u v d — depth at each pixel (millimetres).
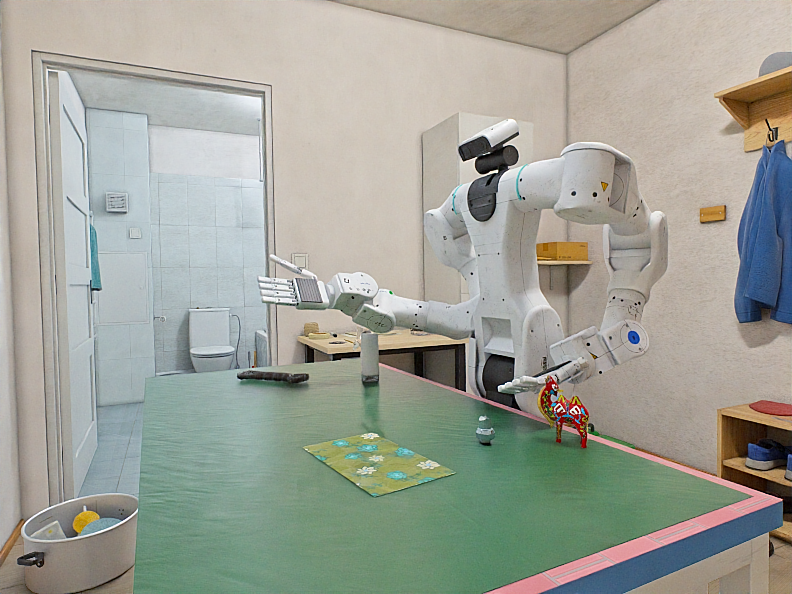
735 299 2309
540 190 1020
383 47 2790
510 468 722
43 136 2158
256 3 2500
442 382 2747
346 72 2704
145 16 2297
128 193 4318
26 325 2137
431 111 2926
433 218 1337
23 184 2121
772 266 2120
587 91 3183
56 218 2276
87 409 2920
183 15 2363
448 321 1291
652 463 732
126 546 1794
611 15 2845
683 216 2614
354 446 826
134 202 4339
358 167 2745
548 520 564
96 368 4249
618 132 2974
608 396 3098
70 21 2177
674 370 2685
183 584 455
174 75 2366
